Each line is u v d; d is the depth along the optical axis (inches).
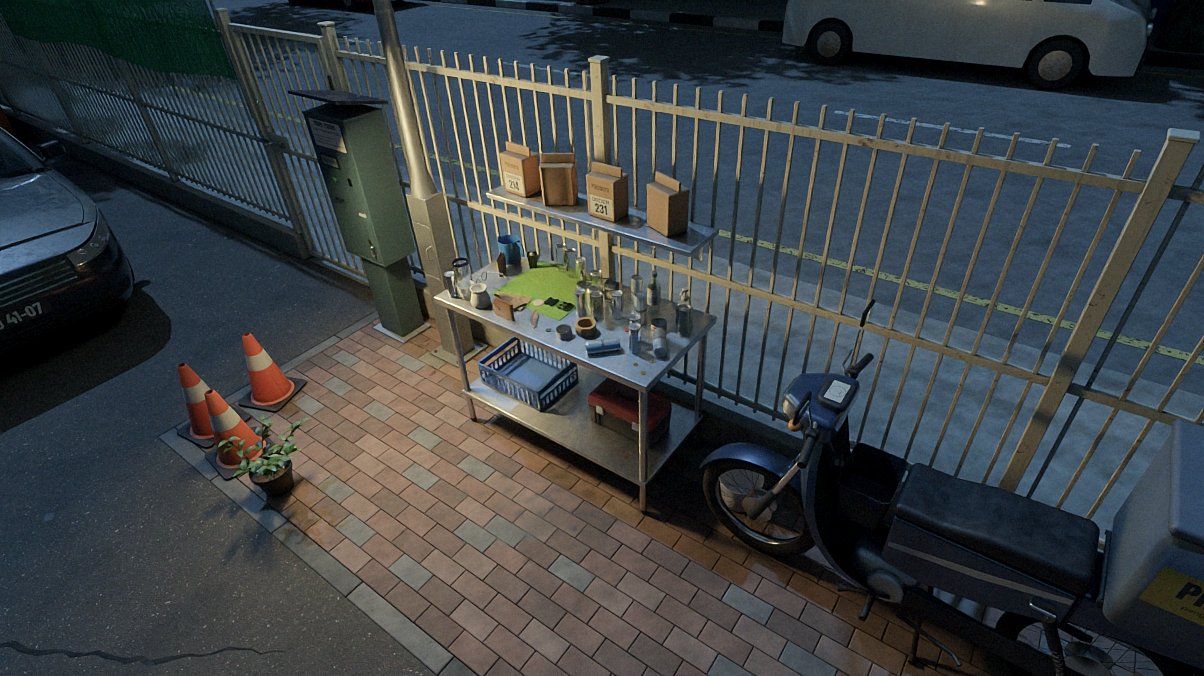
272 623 110.59
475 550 120.90
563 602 111.54
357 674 102.87
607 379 134.01
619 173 111.66
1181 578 65.43
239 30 171.48
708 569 115.75
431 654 105.02
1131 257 78.40
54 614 113.69
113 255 176.78
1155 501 71.14
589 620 108.77
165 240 234.06
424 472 137.35
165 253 225.63
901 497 89.25
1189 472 68.27
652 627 107.22
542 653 104.42
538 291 128.76
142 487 137.15
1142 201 74.98
